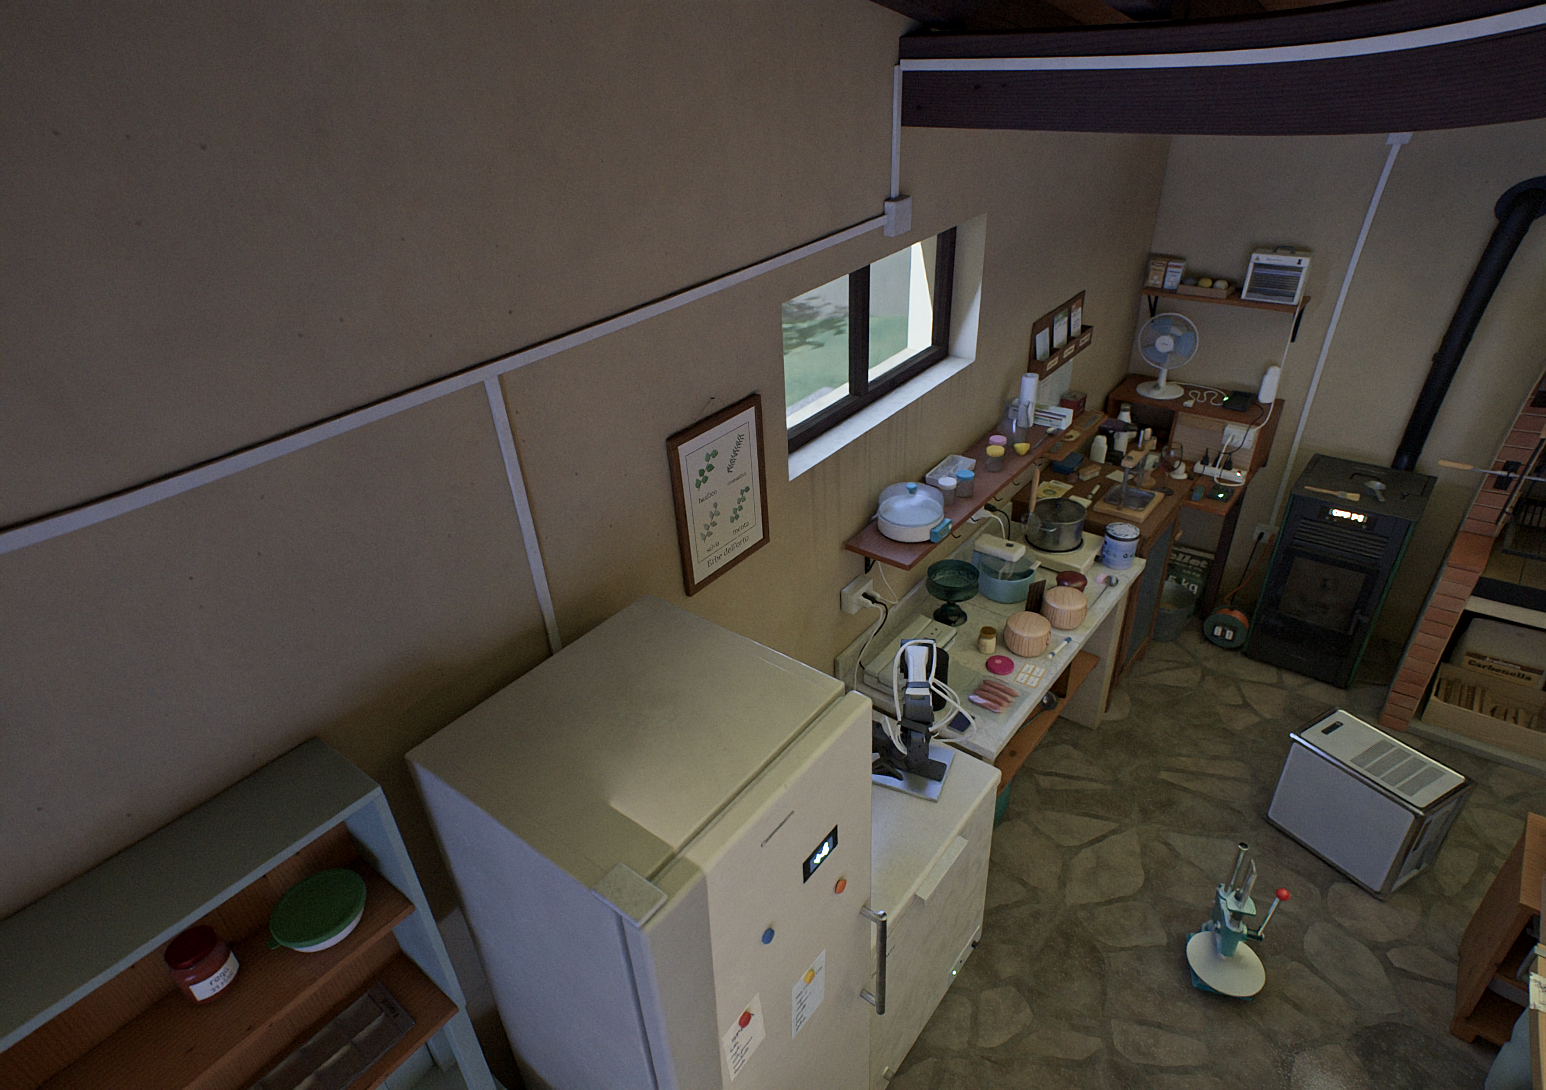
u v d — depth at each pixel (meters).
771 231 2.098
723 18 1.794
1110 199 3.714
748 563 2.446
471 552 1.698
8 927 1.286
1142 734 4.006
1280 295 3.997
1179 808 3.650
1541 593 3.425
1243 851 2.904
